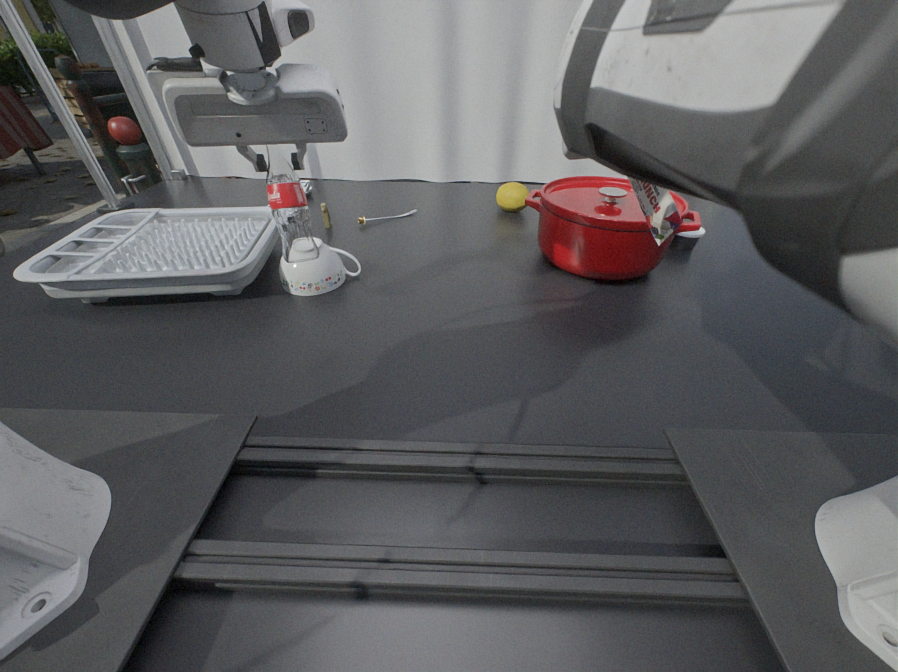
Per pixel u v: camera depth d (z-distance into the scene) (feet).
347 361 1.787
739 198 0.263
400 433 1.466
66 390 1.623
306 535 1.163
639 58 0.423
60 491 0.977
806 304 2.221
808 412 1.572
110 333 1.934
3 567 0.841
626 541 1.159
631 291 2.315
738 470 1.221
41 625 0.875
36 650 0.846
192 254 2.163
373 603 1.025
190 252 2.366
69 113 2.841
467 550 1.040
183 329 1.967
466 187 3.891
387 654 0.941
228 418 1.364
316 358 1.802
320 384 1.668
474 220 3.189
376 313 2.100
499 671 0.918
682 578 1.007
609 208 2.303
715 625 0.995
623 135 0.444
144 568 0.978
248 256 2.110
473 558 1.024
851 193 0.195
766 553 1.024
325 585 0.991
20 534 0.844
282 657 0.934
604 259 2.216
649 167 0.690
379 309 2.132
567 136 0.692
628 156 0.676
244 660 0.929
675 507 1.246
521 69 3.452
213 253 2.354
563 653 0.946
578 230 2.180
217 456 1.240
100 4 0.931
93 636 0.867
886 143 0.179
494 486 1.297
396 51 3.391
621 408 1.578
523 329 2.000
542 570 1.018
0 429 0.888
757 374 1.749
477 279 2.409
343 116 1.522
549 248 2.422
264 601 1.026
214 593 1.039
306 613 1.006
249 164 3.963
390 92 3.595
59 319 2.024
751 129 0.251
